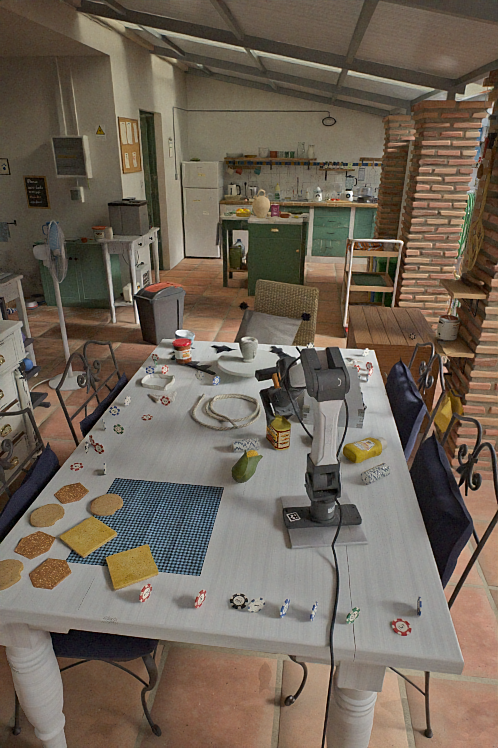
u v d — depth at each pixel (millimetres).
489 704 1621
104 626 1028
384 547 1211
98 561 1160
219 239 6332
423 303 4483
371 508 1342
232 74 7061
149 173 6667
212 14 3494
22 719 1566
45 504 1344
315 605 1015
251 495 1387
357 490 1411
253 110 7530
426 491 1410
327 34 3332
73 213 5416
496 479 1209
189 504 1348
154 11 3836
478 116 3798
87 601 1060
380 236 6183
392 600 1069
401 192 5953
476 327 2461
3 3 3115
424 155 3986
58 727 1340
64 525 1271
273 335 2745
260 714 1587
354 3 2524
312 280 6754
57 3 3747
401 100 5709
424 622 1021
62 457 2879
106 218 5395
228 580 1115
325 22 3029
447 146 3939
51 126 5068
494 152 2248
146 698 1629
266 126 7611
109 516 1301
